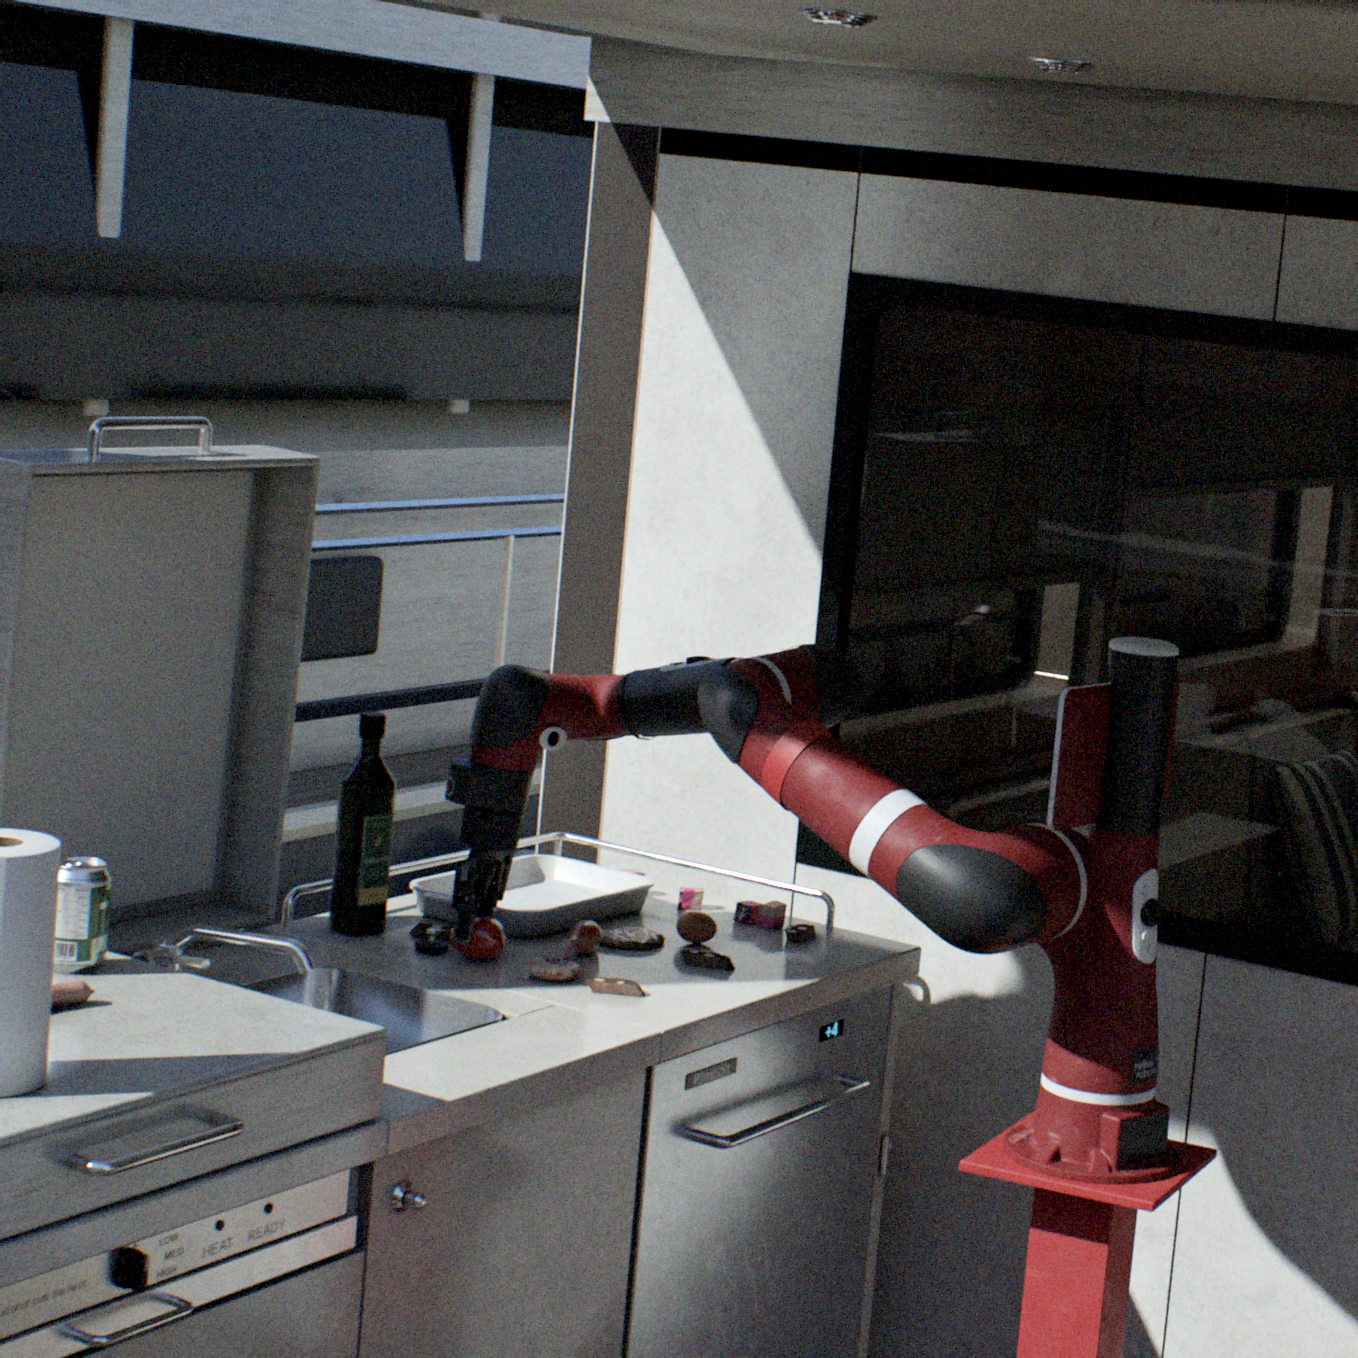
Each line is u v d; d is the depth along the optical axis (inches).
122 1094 108.97
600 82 172.56
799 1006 149.60
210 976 139.99
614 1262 139.14
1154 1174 134.01
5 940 106.32
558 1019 138.91
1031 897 130.17
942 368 198.58
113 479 138.65
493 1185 129.80
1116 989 134.24
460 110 289.69
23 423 246.77
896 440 198.35
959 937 129.58
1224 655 257.51
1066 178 158.93
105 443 253.12
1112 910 134.04
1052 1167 133.23
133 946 140.77
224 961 142.83
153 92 251.96
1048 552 220.39
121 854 143.37
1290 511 271.14
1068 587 226.99
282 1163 116.06
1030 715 222.67
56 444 248.23
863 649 362.64
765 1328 152.43
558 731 148.16
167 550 142.57
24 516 129.93
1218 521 455.66
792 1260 153.93
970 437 207.35
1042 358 211.10
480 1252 129.63
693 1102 143.33
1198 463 241.97
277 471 147.12
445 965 146.30
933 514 204.20
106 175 246.25
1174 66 133.87
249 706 148.72
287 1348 118.96
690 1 124.29
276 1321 118.13
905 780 206.29
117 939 141.08
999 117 160.57
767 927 160.51
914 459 200.84
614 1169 138.05
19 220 238.85
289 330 266.76
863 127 164.54
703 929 155.01
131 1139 108.75
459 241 287.99
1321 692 270.04
